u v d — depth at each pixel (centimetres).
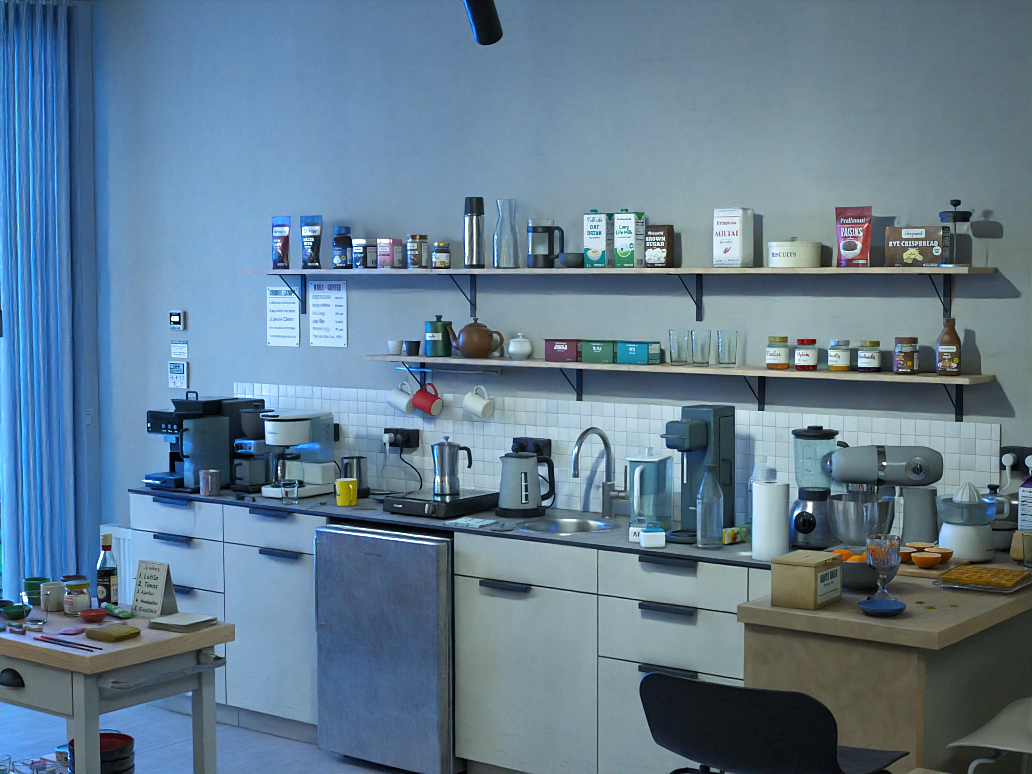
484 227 621.5
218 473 656.4
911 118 527.2
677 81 578.6
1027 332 508.3
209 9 718.7
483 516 599.9
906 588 409.3
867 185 537.6
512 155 623.9
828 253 547.4
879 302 537.4
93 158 771.2
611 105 595.8
